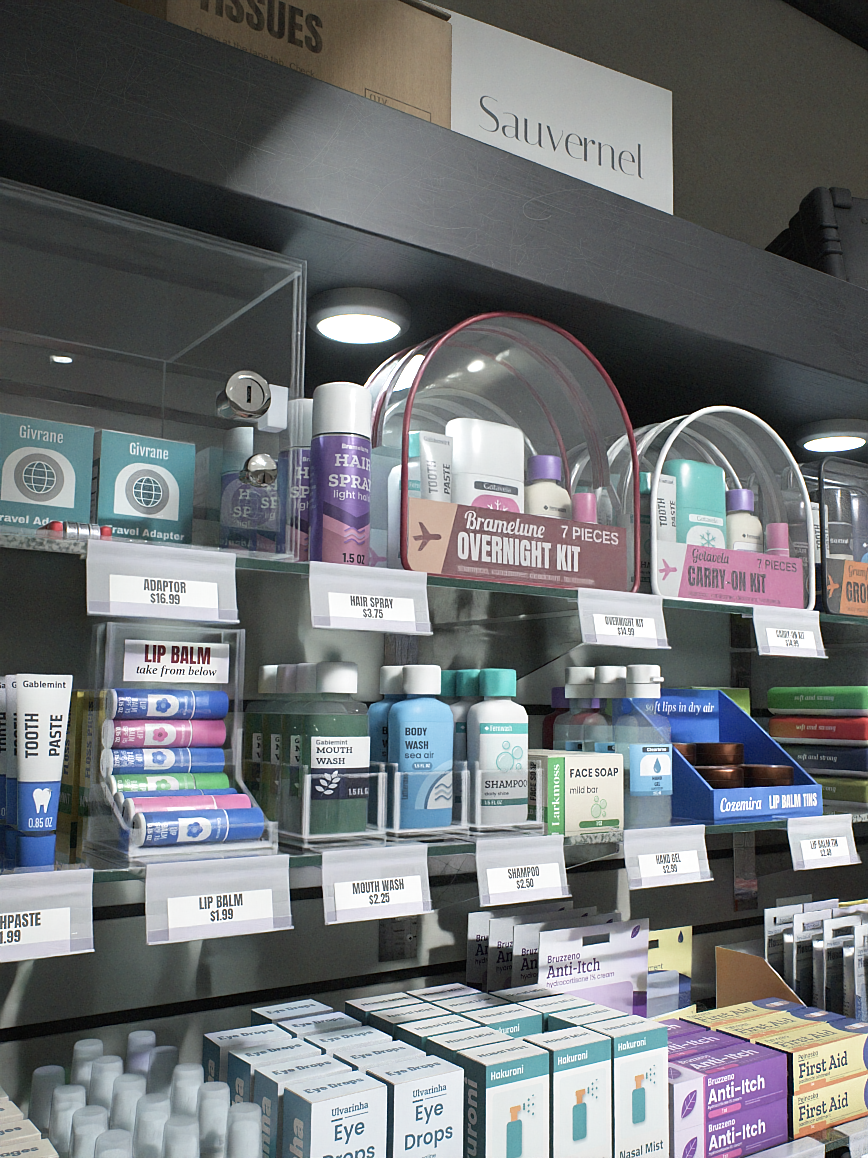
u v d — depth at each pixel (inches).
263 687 26.38
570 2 46.86
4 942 18.51
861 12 57.84
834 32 58.16
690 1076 28.98
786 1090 30.87
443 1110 24.34
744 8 53.84
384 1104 23.53
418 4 28.70
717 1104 29.20
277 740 25.11
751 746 34.95
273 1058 25.35
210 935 20.54
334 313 27.12
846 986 35.99
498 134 35.21
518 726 26.55
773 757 34.23
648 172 38.21
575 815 27.24
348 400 24.49
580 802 27.37
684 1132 28.40
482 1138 24.94
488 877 24.48
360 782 23.91
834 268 39.86
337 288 27.00
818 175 56.21
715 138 51.68
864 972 35.41
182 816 21.59
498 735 26.18
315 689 24.66
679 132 50.23
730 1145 29.36
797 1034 32.90
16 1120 21.46
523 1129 25.46
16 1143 20.31
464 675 27.37
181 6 24.83
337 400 24.46
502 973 35.29
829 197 40.79
